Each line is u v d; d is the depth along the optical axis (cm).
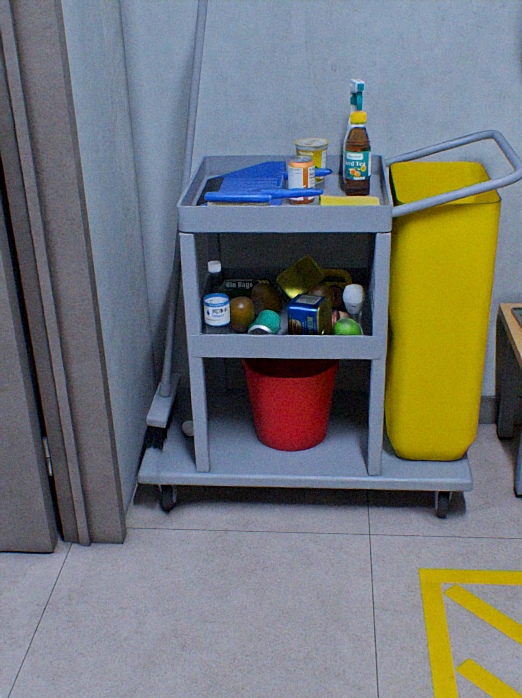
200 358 218.4
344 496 249.4
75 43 192.6
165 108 244.3
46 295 199.8
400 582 217.2
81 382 211.3
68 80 181.3
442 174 233.7
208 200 206.7
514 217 250.8
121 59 234.3
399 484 229.5
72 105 184.2
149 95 243.0
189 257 206.2
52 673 194.3
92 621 208.2
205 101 242.6
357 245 258.3
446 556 225.3
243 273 255.7
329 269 243.4
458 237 203.3
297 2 229.0
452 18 227.9
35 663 197.1
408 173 234.3
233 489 253.9
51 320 202.7
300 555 227.3
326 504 246.3
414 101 238.2
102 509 228.6
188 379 283.6
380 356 214.0
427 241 204.4
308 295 218.7
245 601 212.8
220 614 209.1
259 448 243.8
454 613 207.2
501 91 235.3
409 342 216.8
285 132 244.8
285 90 239.5
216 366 267.1
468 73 233.8
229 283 245.5
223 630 204.4
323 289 229.2
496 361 272.1
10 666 196.5
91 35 205.2
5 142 185.6
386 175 218.7
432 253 205.6
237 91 240.6
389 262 203.1
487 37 229.3
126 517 243.5
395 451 237.1
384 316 209.2
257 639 201.6
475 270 206.7
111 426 219.5
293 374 255.0
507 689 186.8
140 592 216.6
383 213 197.5
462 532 233.7
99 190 213.6
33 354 216.7
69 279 199.1
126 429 244.2
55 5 172.4
